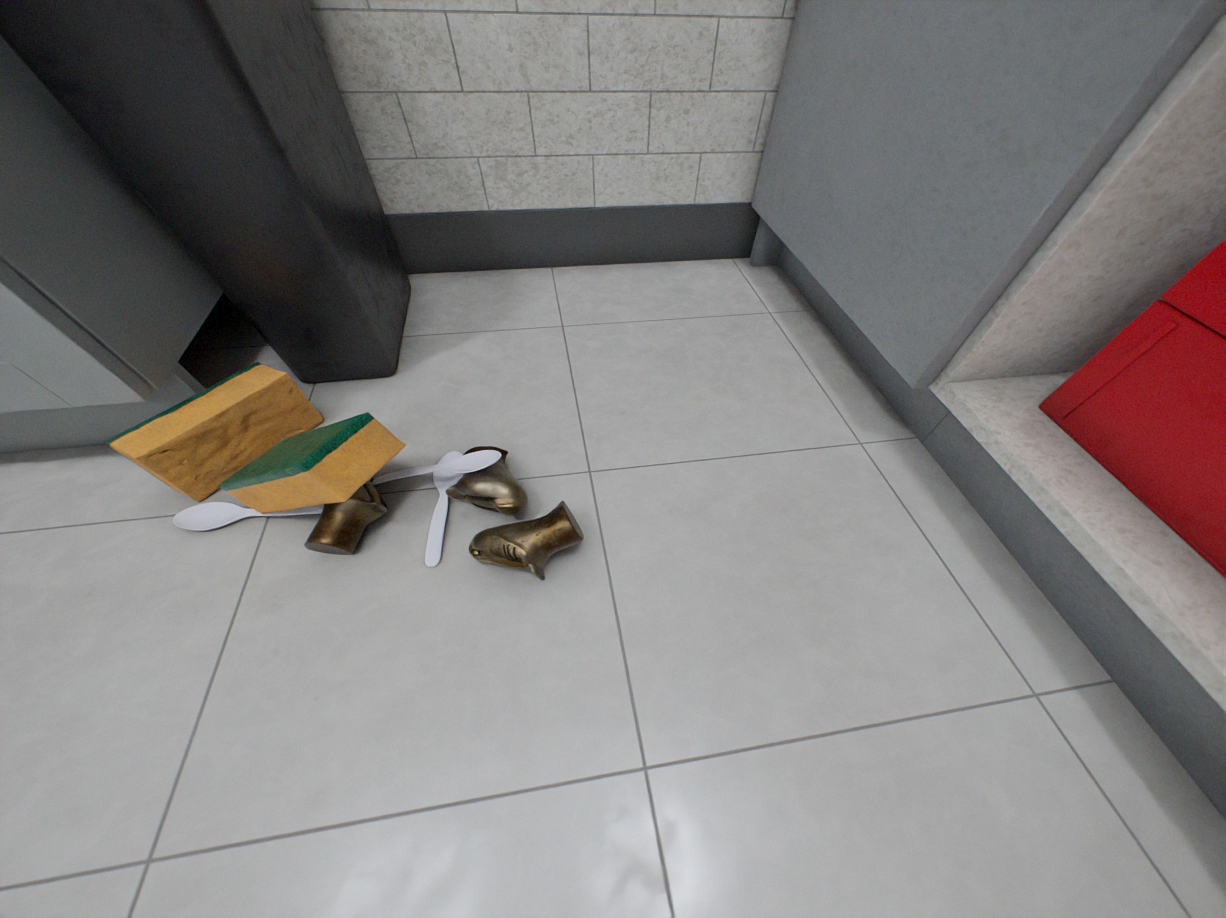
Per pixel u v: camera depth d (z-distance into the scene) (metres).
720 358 0.652
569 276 0.783
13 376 0.383
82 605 0.402
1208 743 0.332
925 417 0.546
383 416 0.559
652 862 0.306
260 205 0.413
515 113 0.615
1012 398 0.440
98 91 0.335
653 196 0.731
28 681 0.363
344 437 0.384
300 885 0.293
